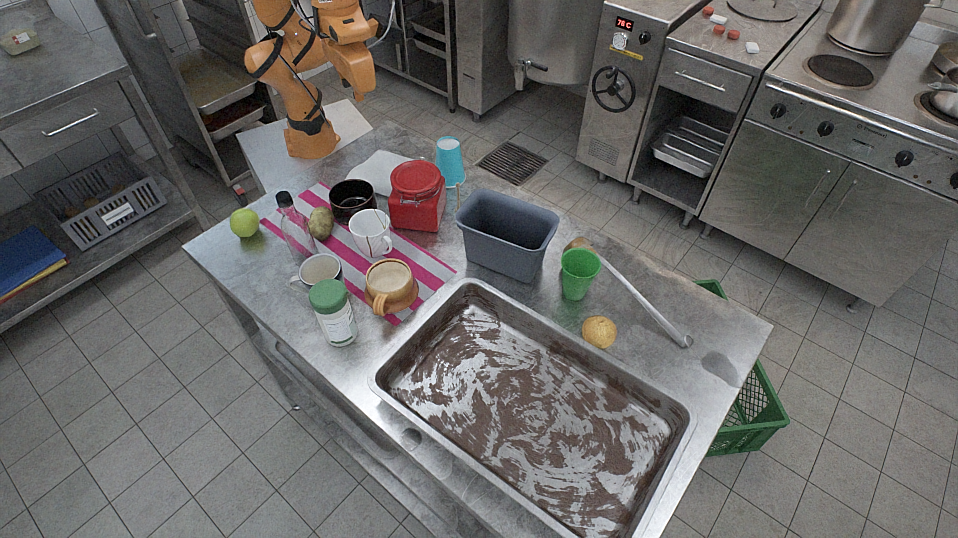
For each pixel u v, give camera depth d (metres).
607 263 1.109
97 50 1.879
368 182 1.279
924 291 2.282
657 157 2.439
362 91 0.987
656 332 1.072
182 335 2.117
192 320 2.166
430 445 0.914
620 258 1.207
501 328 1.077
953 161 1.591
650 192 2.475
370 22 1.010
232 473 1.752
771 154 1.957
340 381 0.996
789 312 2.205
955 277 2.337
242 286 1.148
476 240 1.121
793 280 2.322
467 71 2.847
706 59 1.906
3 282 1.985
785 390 1.963
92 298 2.240
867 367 2.028
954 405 1.918
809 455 1.797
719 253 2.429
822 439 1.835
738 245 2.463
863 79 1.761
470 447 0.911
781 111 1.828
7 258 2.068
